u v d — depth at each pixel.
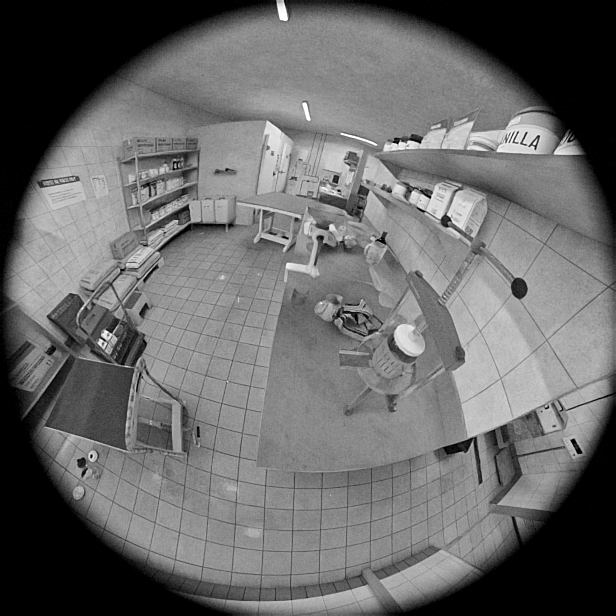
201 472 0.717
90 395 0.333
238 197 2.917
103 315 0.809
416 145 0.584
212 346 1.473
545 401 0.139
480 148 0.212
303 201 2.672
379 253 1.222
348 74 0.678
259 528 0.513
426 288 0.354
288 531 0.534
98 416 0.304
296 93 1.288
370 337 0.550
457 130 0.269
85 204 0.592
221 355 1.441
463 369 0.503
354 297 0.899
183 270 2.065
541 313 0.202
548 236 0.158
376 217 1.581
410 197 0.770
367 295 0.937
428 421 0.502
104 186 0.733
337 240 1.337
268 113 2.319
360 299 0.842
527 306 0.255
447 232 0.442
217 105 1.447
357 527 0.589
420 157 0.504
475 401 0.395
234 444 0.968
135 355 1.110
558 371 0.127
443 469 0.930
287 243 2.802
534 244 0.211
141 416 0.792
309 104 1.723
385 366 0.440
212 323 1.638
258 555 0.343
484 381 0.385
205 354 1.400
